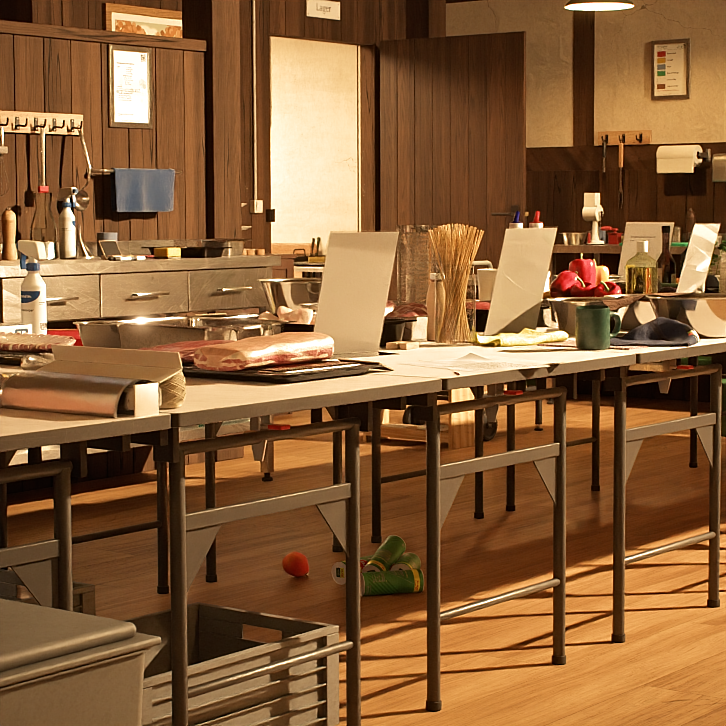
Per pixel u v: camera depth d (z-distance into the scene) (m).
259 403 3.373
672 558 5.820
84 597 4.326
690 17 10.368
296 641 3.804
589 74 10.779
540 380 4.674
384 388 3.668
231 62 8.041
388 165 11.061
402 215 11.027
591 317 4.548
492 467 4.207
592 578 5.513
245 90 10.199
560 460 4.433
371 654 4.587
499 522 6.501
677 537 6.190
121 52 7.566
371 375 3.908
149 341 4.490
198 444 3.427
